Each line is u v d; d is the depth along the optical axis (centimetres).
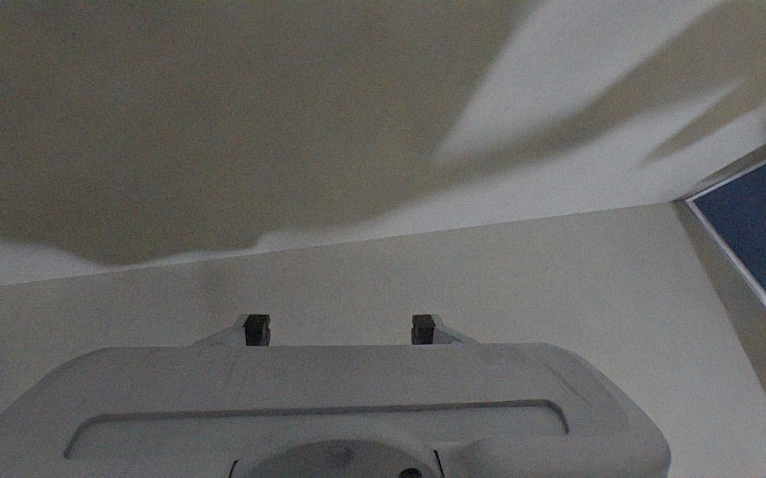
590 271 56.3
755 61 32.7
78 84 10.5
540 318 41.8
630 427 9.9
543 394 12.3
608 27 18.8
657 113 34.4
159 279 21.2
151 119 12.5
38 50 9.4
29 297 17.6
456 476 8.8
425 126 20.1
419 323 18.8
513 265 44.3
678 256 91.7
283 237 25.1
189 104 12.6
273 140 16.0
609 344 48.0
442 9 13.5
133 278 20.5
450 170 26.6
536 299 43.4
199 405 10.8
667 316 65.6
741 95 40.9
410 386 12.3
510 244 46.4
